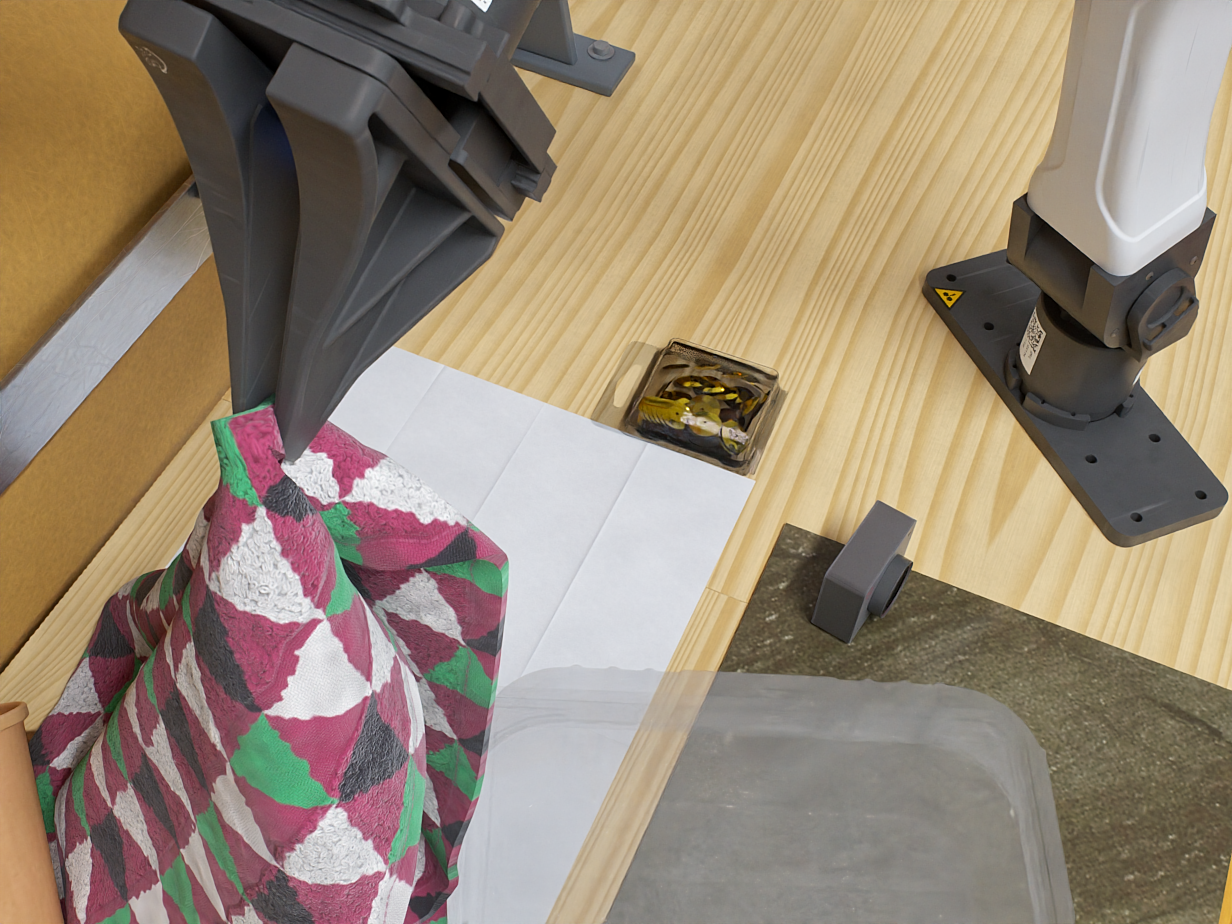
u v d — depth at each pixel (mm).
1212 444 854
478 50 315
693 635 757
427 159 346
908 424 849
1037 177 729
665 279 905
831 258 924
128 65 593
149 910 549
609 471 815
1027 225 754
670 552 786
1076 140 685
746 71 1027
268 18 316
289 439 398
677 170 963
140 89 597
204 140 350
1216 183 988
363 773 443
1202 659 768
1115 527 801
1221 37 634
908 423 849
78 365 576
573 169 958
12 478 562
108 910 568
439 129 345
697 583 776
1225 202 977
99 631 702
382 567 429
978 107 1019
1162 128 660
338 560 421
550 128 384
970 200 964
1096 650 763
